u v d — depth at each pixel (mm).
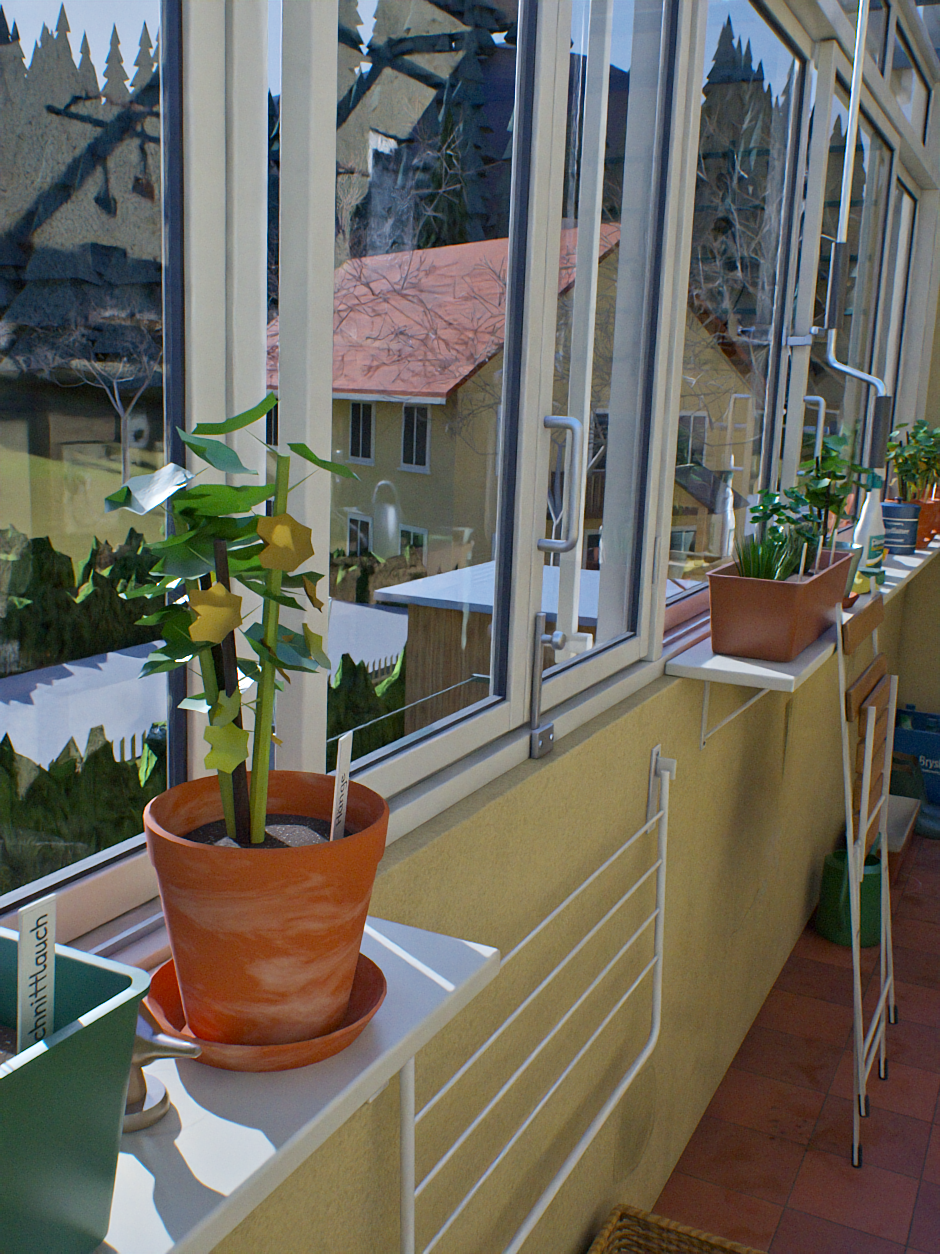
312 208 934
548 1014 1515
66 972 580
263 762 736
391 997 818
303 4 908
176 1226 590
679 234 1728
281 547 672
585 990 1637
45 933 536
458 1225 1333
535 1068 1496
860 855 2183
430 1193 1255
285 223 943
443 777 1260
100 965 572
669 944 2008
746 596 1910
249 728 1006
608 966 1616
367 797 793
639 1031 1905
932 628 4441
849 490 2408
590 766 1547
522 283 1308
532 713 1446
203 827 783
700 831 2107
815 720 3035
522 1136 1483
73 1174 539
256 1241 963
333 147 949
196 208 882
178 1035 718
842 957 3099
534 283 1315
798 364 2619
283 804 827
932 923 3325
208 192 892
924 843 3932
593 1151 1758
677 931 2045
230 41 891
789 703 2700
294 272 947
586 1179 1743
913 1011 2838
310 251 939
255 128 921
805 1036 2706
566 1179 1660
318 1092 705
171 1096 696
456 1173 1311
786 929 3015
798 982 2957
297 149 929
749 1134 2338
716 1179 2200
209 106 882
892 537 3364
